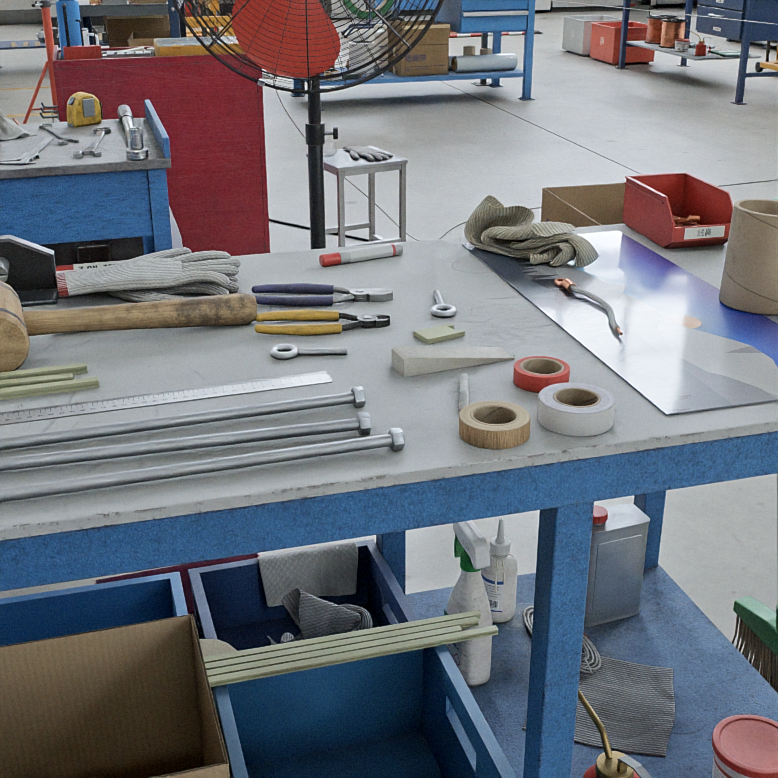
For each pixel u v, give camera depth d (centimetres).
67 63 326.5
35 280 139.3
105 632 127.1
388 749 150.6
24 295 137.9
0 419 106.2
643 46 856.4
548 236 149.2
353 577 177.2
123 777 136.0
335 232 407.4
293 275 146.9
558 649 111.0
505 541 174.9
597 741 153.0
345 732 150.1
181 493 93.3
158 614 170.8
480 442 100.6
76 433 101.3
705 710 159.0
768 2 721.4
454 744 138.6
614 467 103.3
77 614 166.8
